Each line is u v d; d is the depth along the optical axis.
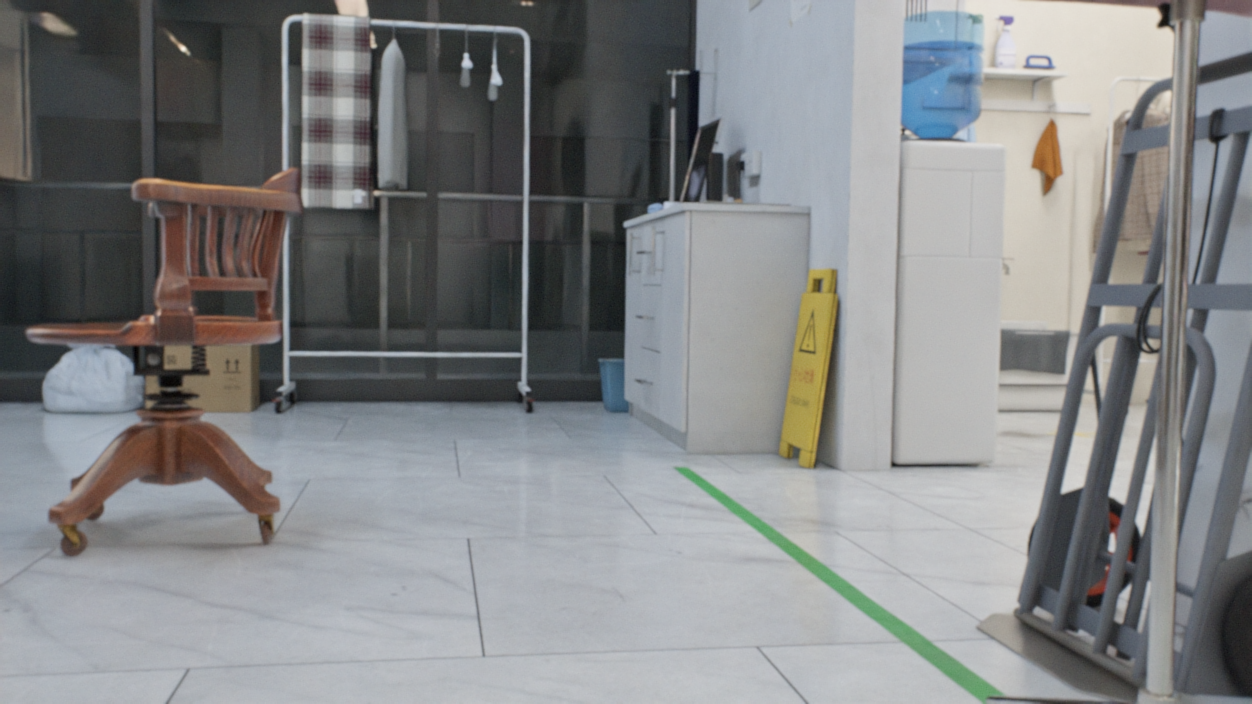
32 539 2.422
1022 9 5.612
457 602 1.981
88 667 1.630
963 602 2.035
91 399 4.668
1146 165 5.256
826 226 3.645
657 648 1.745
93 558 2.263
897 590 2.108
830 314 3.501
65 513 2.238
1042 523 1.887
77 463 3.425
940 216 3.539
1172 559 1.247
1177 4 1.220
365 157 4.962
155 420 2.438
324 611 1.917
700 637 1.804
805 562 2.310
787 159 4.052
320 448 3.803
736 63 4.746
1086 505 1.786
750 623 1.884
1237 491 1.530
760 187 4.384
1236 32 1.800
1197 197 1.885
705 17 5.295
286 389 4.899
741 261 3.775
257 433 4.157
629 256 4.528
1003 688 1.597
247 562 2.245
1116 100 5.717
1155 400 1.674
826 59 3.658
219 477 2.402
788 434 3.716
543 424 4.555
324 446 3.851
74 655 1.681
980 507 2.939
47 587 2.048
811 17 3.807
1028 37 5.625
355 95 4.938
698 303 3.760
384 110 4.736
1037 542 1.889
